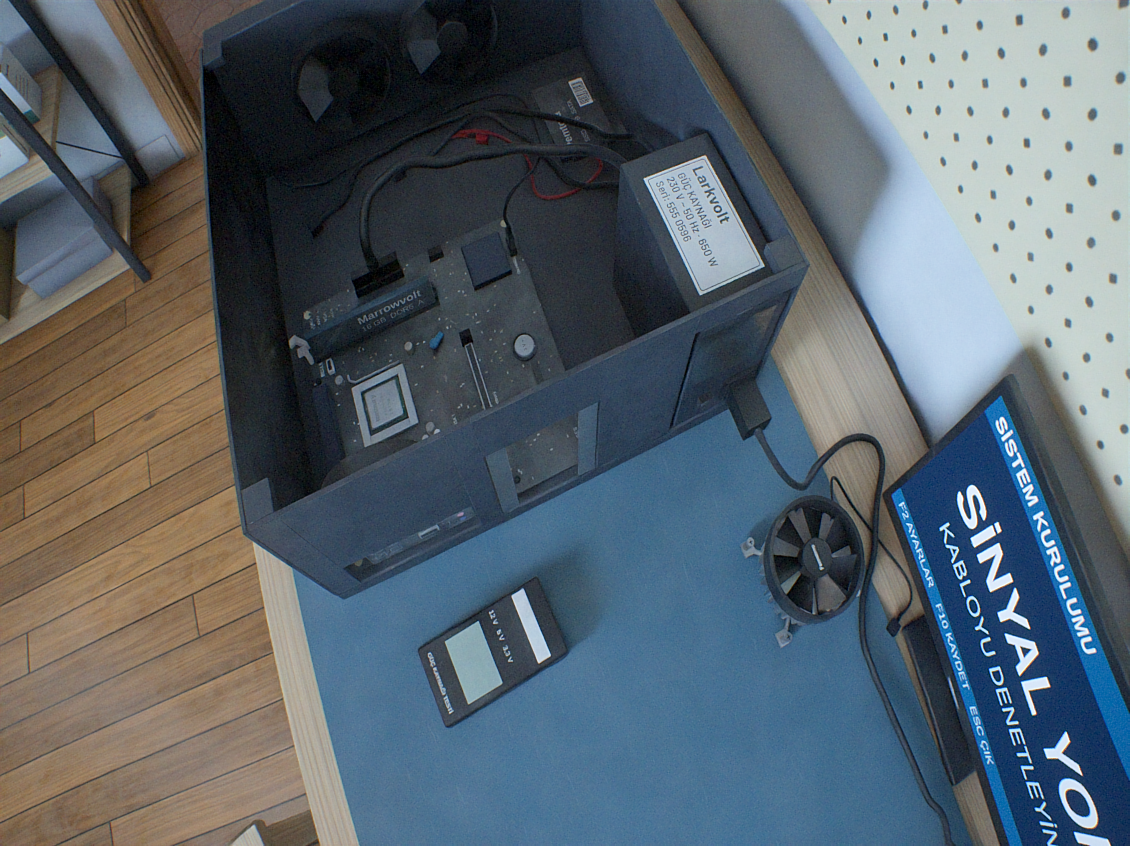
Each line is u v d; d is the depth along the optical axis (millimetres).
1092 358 368
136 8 1497
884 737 523
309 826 884
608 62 701
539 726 534
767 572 530
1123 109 298
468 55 689
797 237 704
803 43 631
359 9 600
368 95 665
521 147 638
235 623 1433
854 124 599
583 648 556
